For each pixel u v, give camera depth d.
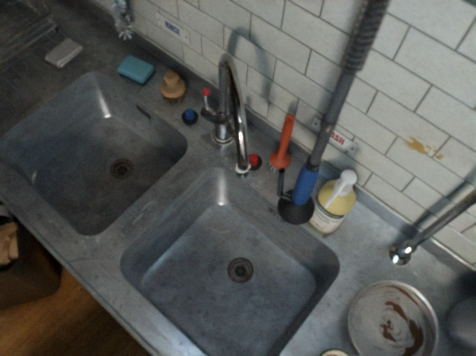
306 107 0.948
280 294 1.156
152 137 1.329
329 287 0.962
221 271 1.184
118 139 1.387
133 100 1.228
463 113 0.664
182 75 1.245
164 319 0.918
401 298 0.948
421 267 0.986
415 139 0.779
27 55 1.280
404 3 0.601
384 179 0.935
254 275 1.181
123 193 1.293
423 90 0.688
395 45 0.664
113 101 1.351
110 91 1.309
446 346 0.900
